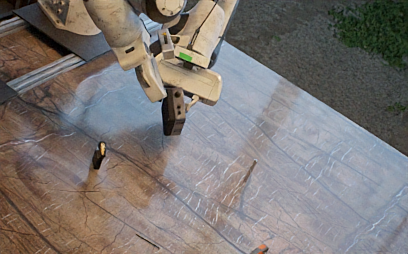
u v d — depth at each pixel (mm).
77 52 1842
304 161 1893
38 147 1527
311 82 4045
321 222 1696
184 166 1674
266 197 1696
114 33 1399
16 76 1711
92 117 1694
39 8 1959
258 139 1896
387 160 2075
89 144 1605
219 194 1637
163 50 1448
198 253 1447
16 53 1794
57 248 1309
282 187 1755
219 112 1934
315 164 1902
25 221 1333
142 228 1446
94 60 1910
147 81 1416
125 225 1433
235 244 1513
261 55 4096
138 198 1518
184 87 1635
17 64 1755
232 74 2143
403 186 1986
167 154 1687
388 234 1760
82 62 1862
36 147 1524
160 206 1524
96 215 1425
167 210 1522
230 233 1537
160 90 1444
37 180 1441
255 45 4179
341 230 1699
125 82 1878
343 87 4171
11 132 1532
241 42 4137
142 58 1396
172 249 1428
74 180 1486
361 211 1800
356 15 5293
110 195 1491
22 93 1664
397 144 3832
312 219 1692
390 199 1901
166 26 1761
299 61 4231
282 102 2118
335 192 1827
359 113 3972
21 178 1426
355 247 1663
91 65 1884
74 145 1581
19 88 1636
